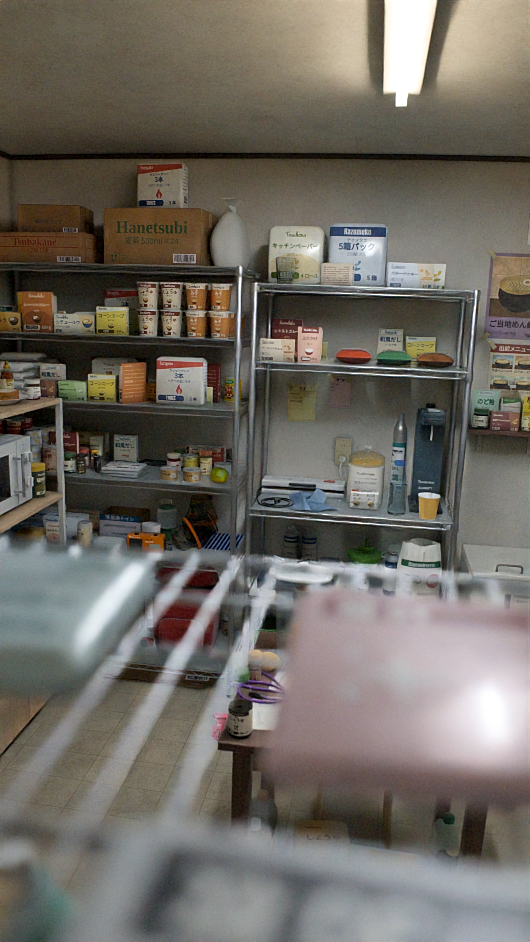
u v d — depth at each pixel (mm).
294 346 2763
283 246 2759
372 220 2988
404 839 2264
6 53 1857
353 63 1868
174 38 1733
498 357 3028
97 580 313
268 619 3455
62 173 3144
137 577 325
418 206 2948
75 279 3239
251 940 132
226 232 2789
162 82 2084
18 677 245
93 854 2150
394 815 2376
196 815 2345
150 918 136
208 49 1803
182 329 2901
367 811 2393
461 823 2344
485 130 2476
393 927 136
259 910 139
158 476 3383
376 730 220
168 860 151
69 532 3205
